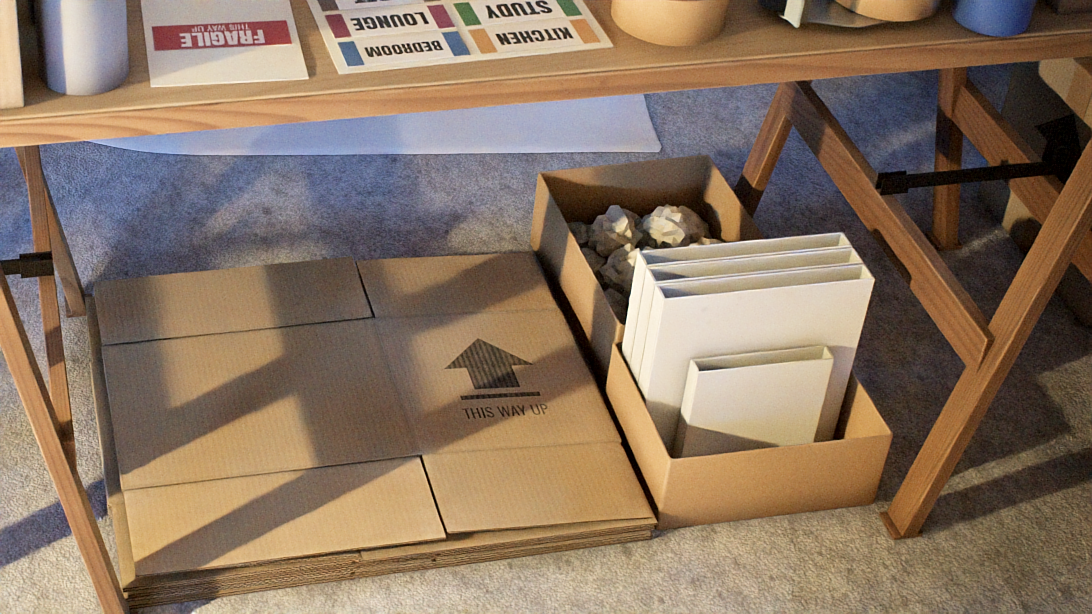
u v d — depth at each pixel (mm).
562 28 1756
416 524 2188
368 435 2308
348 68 1686
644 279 2269
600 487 2270
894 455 2400
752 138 3000
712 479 2239
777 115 2632
